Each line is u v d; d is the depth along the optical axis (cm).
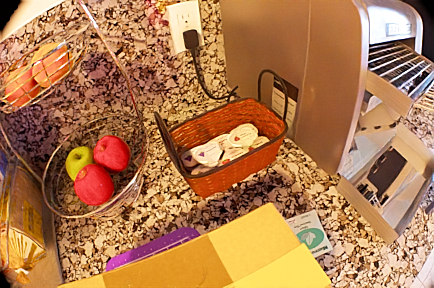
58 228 35.7
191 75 51.7
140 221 36.8
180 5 38.2
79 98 39.9
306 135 37.3
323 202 36.1
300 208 36.0
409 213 30.8
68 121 41.3
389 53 28.5
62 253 32.0
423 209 30.6
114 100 45.1
